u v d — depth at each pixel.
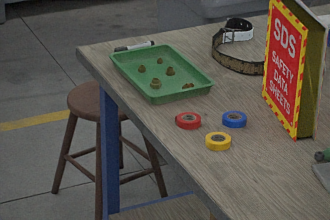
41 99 3.929
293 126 2.083
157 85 2.313
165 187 3.179
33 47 4.433
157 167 3.129
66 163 3.449
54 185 3.233
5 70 4.189
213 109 2.230
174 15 3.097
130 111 2.234
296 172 1.969
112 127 2.641
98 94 3.039
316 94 2.041
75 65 4.251
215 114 2.207
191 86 2.311
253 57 2.517
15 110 3.832
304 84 2.018
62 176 3.364
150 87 2.326
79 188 3.292
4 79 4.103
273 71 2.188
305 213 1.826
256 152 2.044
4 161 3.453
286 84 2.103
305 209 1.839
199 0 2.831
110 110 2.608
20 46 4.442
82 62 2.532
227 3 2.833
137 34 4.602
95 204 3.016
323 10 2.856
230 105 2.251
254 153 2.040
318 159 1.997
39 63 4.265
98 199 3.005
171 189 3.297
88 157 3.492
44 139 3.612
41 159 3.472
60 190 3.277
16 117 3.776
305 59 1.986
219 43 2.574
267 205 1.850
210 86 2.278
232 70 2.435
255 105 2.254
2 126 3.703
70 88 4.031
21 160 3.463
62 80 4.103
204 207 2.842
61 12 4.861
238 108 2.237
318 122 2.178
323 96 2.306
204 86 2.270
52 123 3.734
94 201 3.217
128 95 2.291
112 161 2.703
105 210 2.808
